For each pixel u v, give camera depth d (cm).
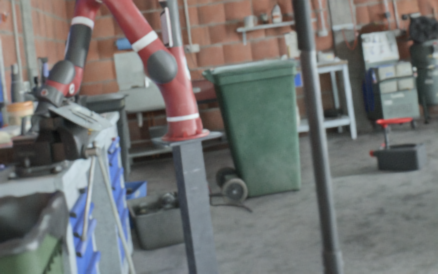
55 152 178.9
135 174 625.8
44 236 117.1
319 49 726.2
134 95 643.0
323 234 107.6
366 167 514.1
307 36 108.5
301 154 615.7
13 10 432.7
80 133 179.8
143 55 236.3
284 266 310.8
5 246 108.4
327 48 727.5
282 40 722.2
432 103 684.0
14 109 281.7
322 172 107.6
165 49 239.9
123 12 235.4
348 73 725.2
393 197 409.9
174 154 258.7
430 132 630.9
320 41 727.2
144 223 365.2
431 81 684.3
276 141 462.6
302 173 527.1
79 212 188.3
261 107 462.3
